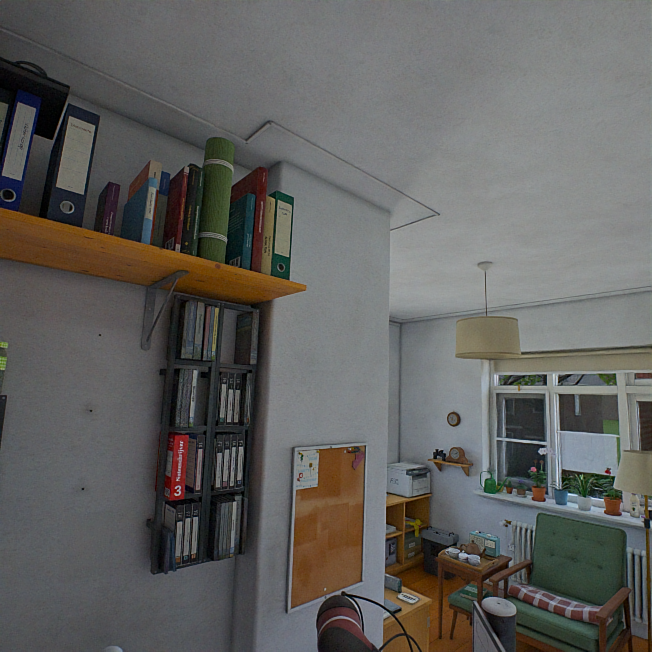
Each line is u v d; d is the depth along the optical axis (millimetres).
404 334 5191
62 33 1042
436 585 3901
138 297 1373
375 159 1614
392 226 2259
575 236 2272
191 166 1149
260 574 1400
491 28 995
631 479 2668
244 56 1121
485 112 1309
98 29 1032
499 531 3955
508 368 4264
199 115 1380
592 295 3524
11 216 840
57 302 1210
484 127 1385
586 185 1721
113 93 1276
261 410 1507
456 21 982
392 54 1096
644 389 3377
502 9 940
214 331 1402
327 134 1466
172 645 1325
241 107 1335
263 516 1432
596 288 3299
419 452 4784
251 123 1417
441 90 1223
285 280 1316
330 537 1611
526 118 1325
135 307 1363
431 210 2028
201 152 1581
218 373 1445
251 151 1589
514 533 3731
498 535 3956
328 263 1762
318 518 1580
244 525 1401
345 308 1805
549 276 3038
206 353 1374
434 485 4573
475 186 1786
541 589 2940
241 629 1422
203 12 983
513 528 3741
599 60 1067
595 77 1128
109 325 1303
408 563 4229
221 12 982
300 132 1460
